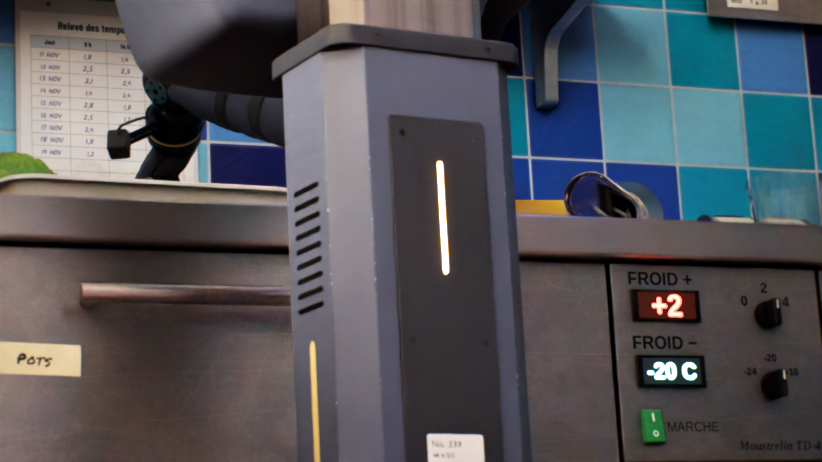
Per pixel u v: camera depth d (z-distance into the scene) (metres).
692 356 2.114
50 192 1.994
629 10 2.870
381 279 1.504
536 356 2.057
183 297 1.891
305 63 1.569
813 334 2.175
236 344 1.950
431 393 1.500
